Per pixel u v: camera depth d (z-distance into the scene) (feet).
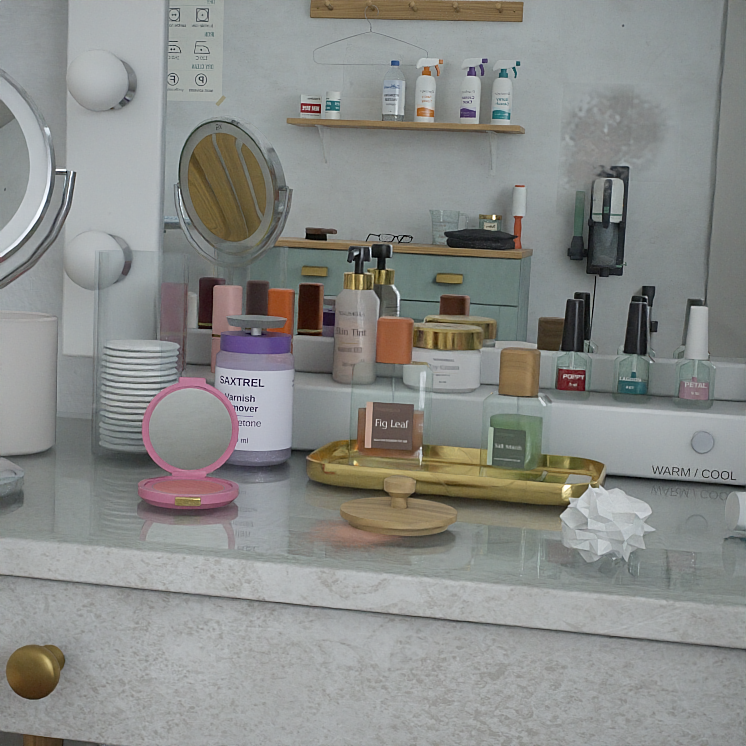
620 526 2.529
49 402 3.432
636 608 2.427
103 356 3.422
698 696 2.462
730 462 3.394
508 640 2.517
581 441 3.459
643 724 2.486
